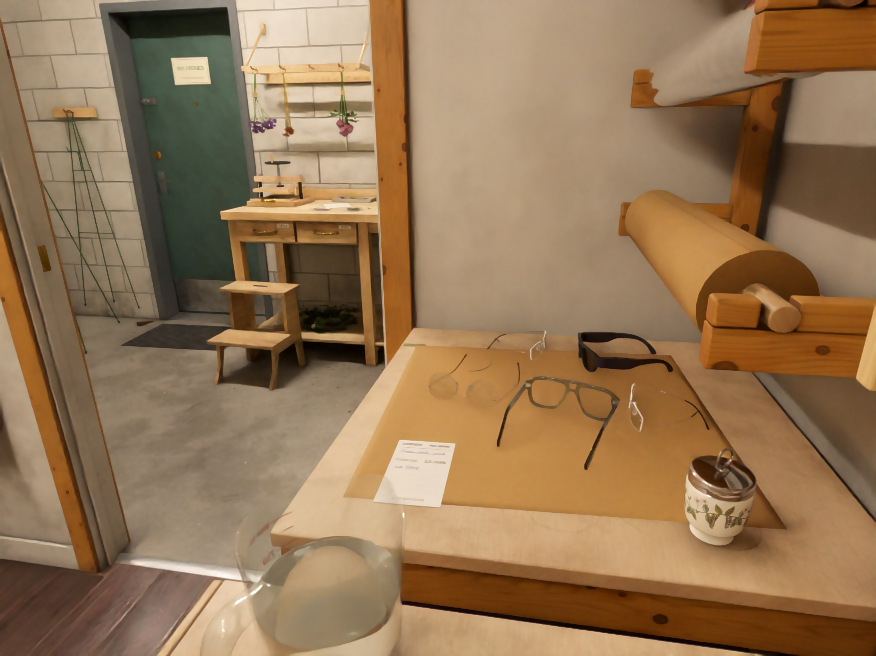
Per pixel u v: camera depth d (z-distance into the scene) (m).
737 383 0.948
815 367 0.449
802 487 0.671
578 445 0.764
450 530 0.603
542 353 1.081
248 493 2.131
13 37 3.608
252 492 2.136
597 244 1.151
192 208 3.955
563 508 0.637
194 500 2.092
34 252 1.454
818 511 0.629
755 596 0.522
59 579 1.725
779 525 0.607
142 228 3.896
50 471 1.652
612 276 1.168
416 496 0.659
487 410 0.862
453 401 0.892
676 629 0.560
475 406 0.875
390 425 0.820
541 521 0.616
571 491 0.667
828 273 0.784
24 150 1.423
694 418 0.833
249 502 2.079
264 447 2.442
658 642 0.470
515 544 0.582
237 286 3.102
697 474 0.566
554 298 1.206
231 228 3.145
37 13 3.527
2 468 1.684
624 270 1.160
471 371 1.002
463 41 1.068
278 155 3.560
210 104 3.680
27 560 1.788
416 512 0.632
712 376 0.975
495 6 1.039
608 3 1.005
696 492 0.565
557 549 0.575
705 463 0.580
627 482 0.683
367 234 3.015
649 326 1.190
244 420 2.673
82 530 1.691
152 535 1.912
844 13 0.369
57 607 1.623
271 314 3.944
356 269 3.729
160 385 3.051
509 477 0.695
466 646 0.467
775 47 0.382
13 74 1.389
